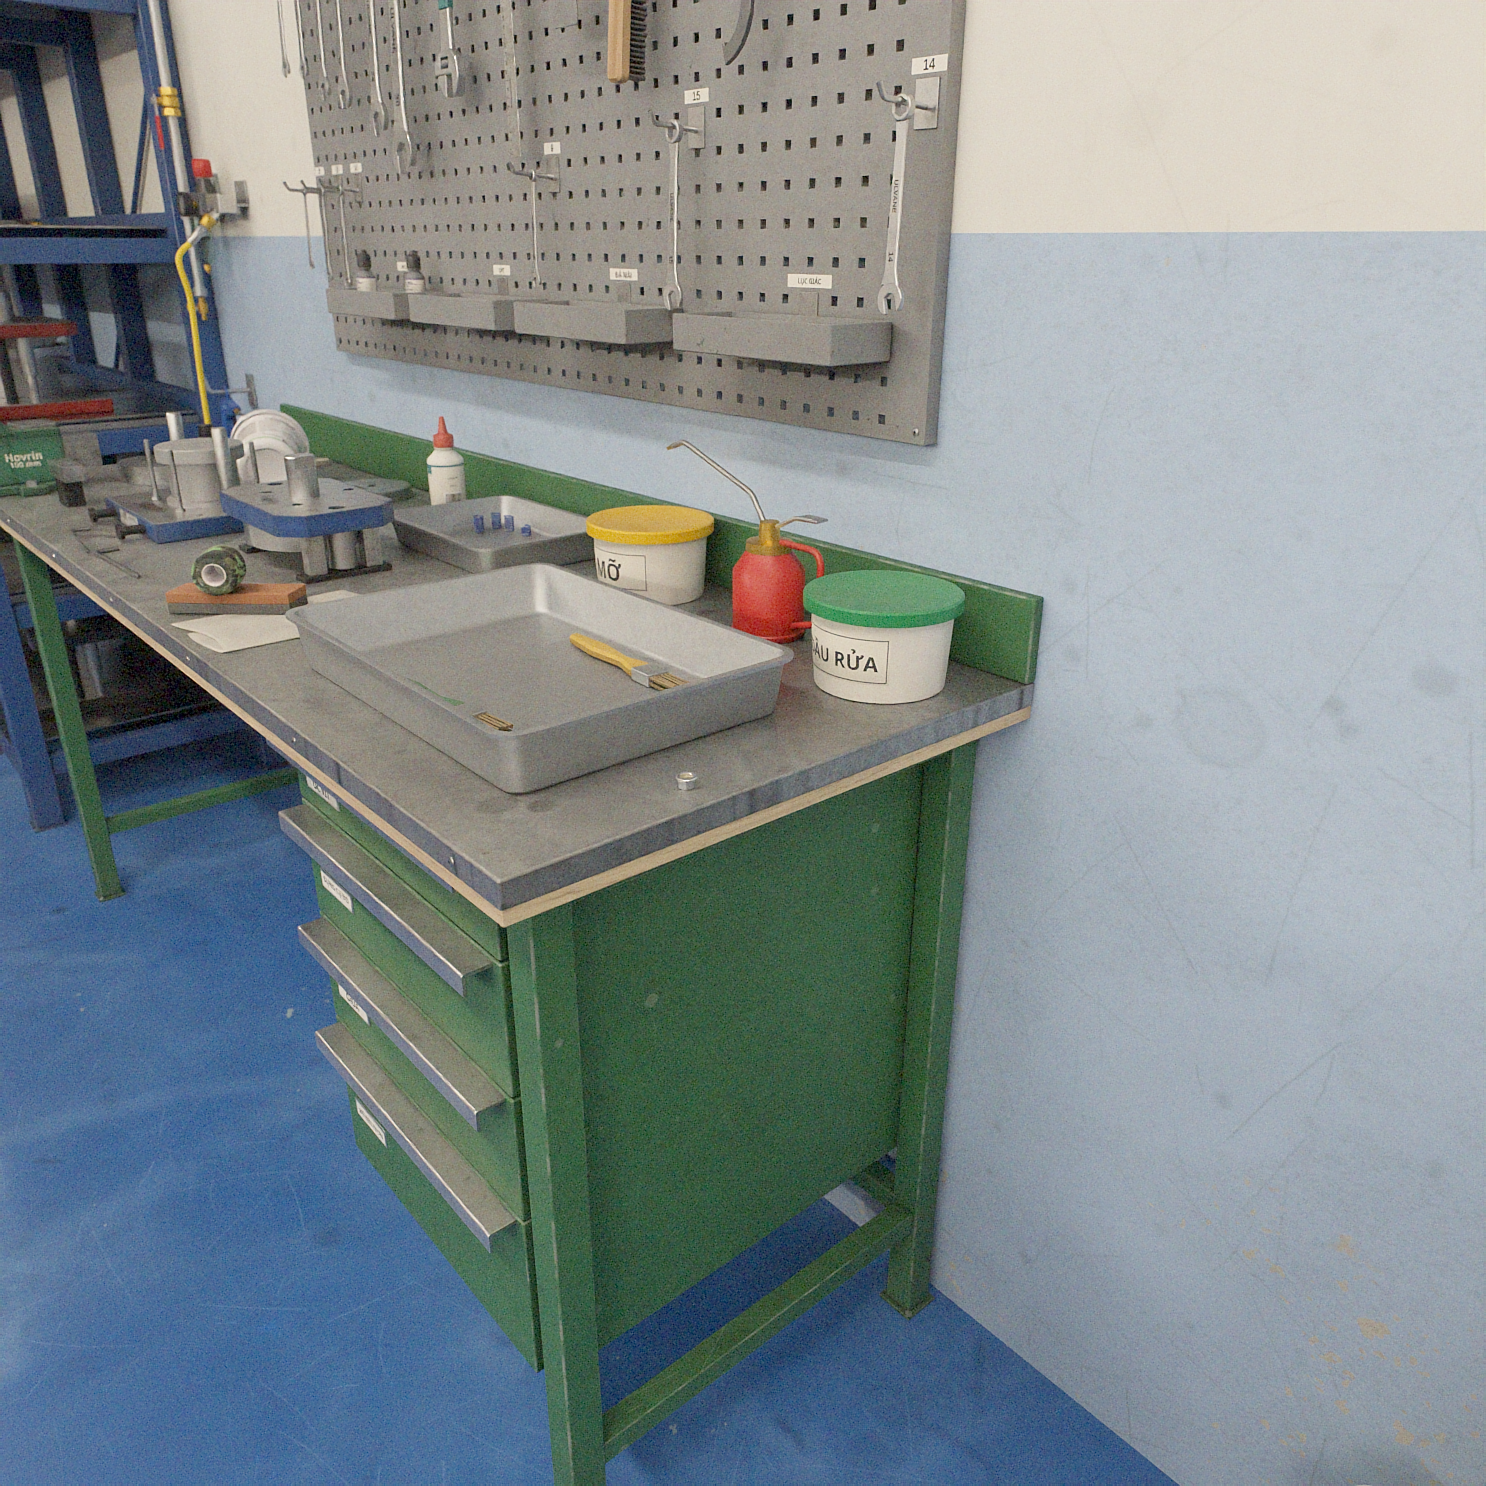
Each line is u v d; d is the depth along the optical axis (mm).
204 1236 1646
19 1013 2120
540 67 1522
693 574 1438
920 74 1091
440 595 1310
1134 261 1002
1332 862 1002
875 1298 1554
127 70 2746
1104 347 1043
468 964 981
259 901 2482
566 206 1554
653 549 1396
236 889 2528
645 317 1392
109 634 2917
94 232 2677
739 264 1366
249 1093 1923
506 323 1605
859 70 1142
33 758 2717
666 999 1101
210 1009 2133
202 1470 1333
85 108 2894
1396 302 858
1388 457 889
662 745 1019
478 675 1194
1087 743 1163
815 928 1220
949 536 1230
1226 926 1096
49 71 3210
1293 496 950
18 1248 1626
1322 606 954
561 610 1370
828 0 1149
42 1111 1881
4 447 2017
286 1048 2030
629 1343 1489
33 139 3312
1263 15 878
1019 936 1297
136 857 2657
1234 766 1049
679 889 1069
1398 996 988
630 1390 1428
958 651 1237
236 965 2262
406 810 917
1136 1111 1233
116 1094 1919
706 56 1292
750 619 1293
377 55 1752
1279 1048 1086
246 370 2649
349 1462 1342
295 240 2277
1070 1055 1284
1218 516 1002
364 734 1058
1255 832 1050
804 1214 1687
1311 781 998
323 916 1315
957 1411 1404
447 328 1873
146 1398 1416
